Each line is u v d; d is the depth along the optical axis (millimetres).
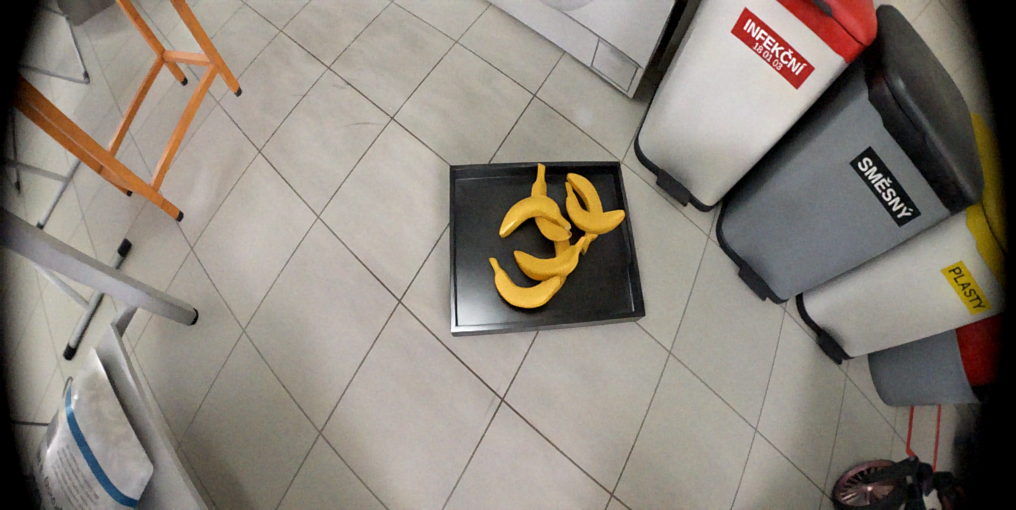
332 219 795
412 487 641
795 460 675
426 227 801
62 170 801
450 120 891
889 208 426
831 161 479
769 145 606
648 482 662
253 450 633
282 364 691
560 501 647
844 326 683
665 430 694
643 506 648
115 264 703
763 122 576
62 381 605
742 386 727
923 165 342
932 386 542
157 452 424
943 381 508
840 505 578
